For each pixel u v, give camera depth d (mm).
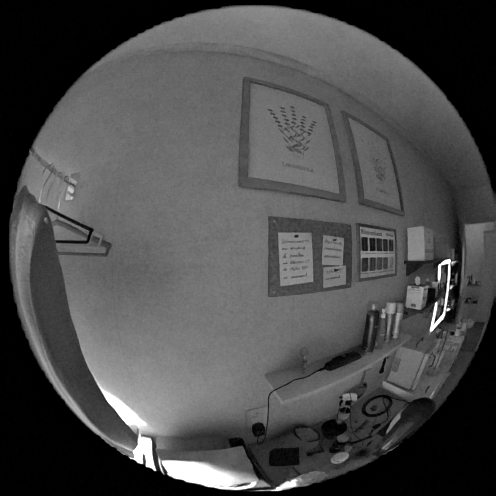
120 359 376
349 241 620
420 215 891
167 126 444
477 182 887
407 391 531
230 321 487
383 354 513
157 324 424
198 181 473
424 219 917
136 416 355
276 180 537
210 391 454
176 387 423
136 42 233
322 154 604
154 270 430
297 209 567
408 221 814
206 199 479
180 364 434
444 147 833
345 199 611
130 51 295
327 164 608
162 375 414
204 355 458
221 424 453
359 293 648
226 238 493
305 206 577
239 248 504
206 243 476
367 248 661
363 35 199
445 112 408
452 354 574
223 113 501
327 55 491
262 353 513
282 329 536
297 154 567
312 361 571
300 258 548
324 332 588
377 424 408
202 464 234
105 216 388
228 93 508
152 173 433
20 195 78
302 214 572
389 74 449
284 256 531
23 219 95
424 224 912
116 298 391
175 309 442
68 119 292
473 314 1496
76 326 334
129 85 384
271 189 530
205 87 481
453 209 1451
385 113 817
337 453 314
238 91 520
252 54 537
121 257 402
